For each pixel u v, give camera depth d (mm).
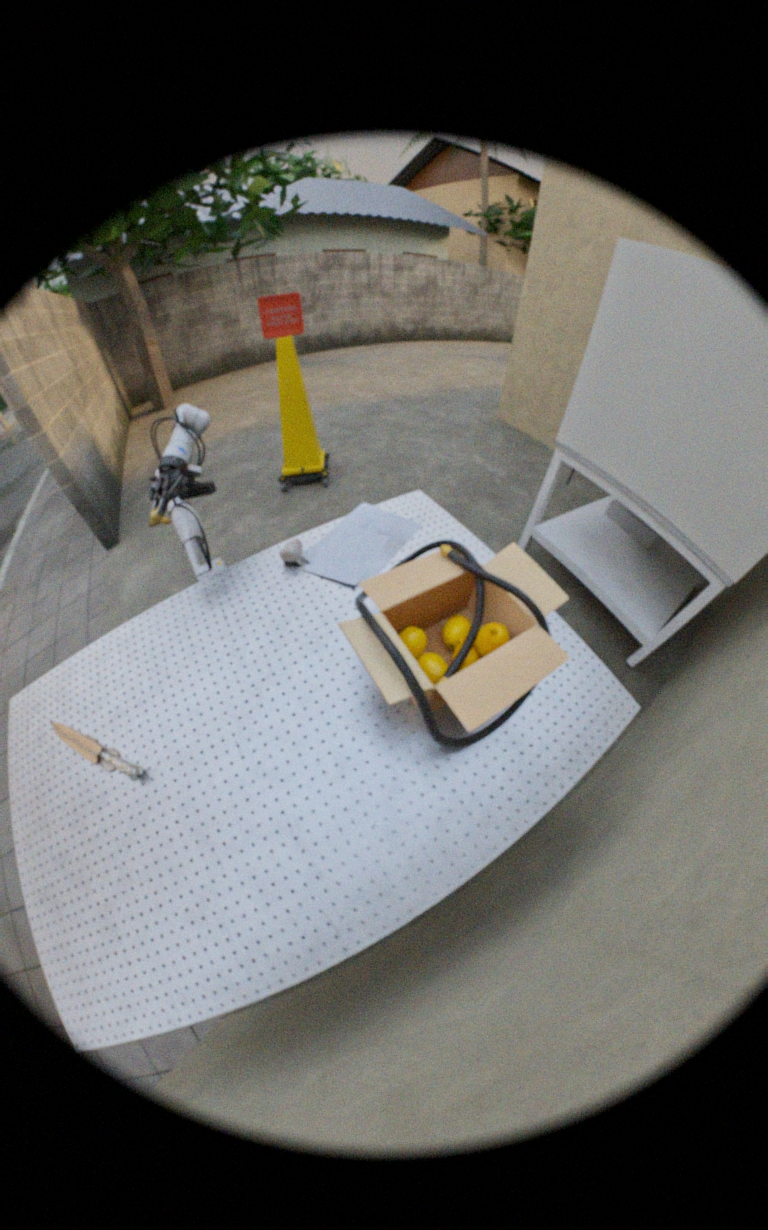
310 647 675
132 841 450
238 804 507
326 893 438
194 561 907
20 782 467
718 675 847
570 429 1144
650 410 805
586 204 949
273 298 1191
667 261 419
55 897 360
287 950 384
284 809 508
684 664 1358
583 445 1134
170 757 541
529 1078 175
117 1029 249
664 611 1378
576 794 1125
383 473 2311
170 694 610
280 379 1580
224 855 459
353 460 2423
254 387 3826
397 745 572
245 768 541
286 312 1278
